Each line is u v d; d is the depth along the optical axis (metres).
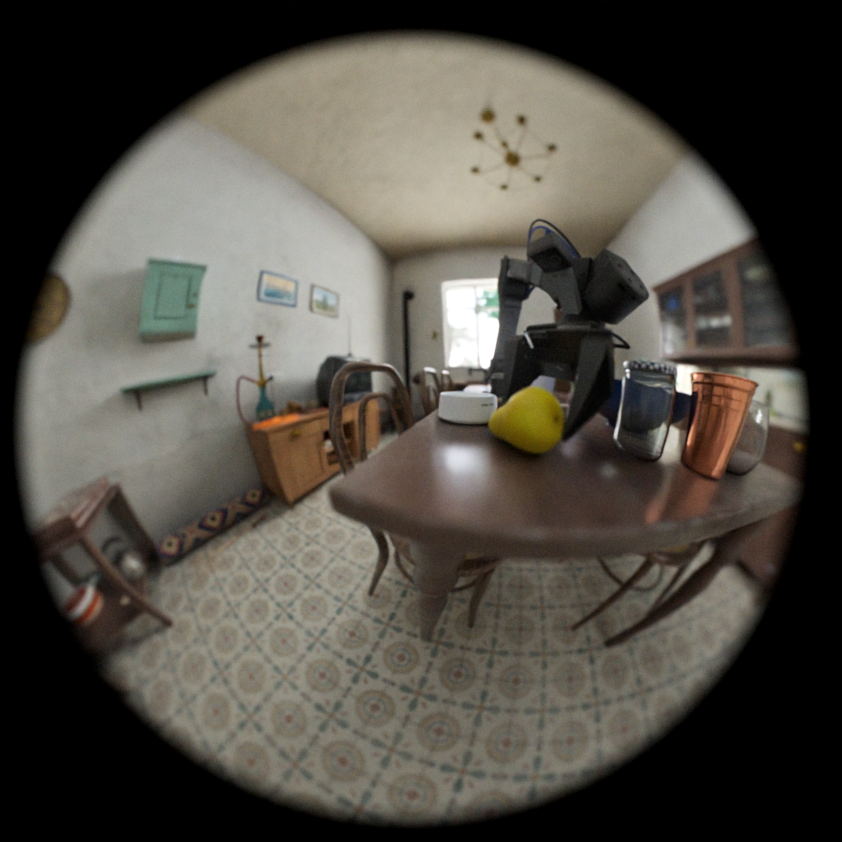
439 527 0.087
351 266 1.738
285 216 0.683
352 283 1.852
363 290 2.088
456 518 0.088
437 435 0.226
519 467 0.134
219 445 0.810
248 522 0.817
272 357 1.161
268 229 0.636
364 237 1.755
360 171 0.602
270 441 0.859
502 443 0.189
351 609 0.466
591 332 0.097
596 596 0.298
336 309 1.724
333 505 0.119
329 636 0.334
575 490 0.091
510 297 0.360
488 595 0.506
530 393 0.137
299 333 1.364
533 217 1.020
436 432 0.238
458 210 1.246
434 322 2.775
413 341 3.011
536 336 0.173
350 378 1.511
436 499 0.105
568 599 0.356
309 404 1.468
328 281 1.494
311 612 0.414
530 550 0.070
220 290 0.569
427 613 0.221
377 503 0.104
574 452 0.148
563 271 0.110
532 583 0.500
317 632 0.338
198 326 0.523
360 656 0.281
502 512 0.087
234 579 0.416
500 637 0.316
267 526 0.834
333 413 0.321
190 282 0.310
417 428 0.259
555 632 0.254
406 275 2.651
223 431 0.840
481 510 0.092
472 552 0.084
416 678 0.214
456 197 1.017
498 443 0.190
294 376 1.414
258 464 1.053
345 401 1.496
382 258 2.312
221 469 0.818
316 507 1.099
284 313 1.152
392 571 0.672
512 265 0.267
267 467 0.970
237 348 0.851
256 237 0.593
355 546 0.812
